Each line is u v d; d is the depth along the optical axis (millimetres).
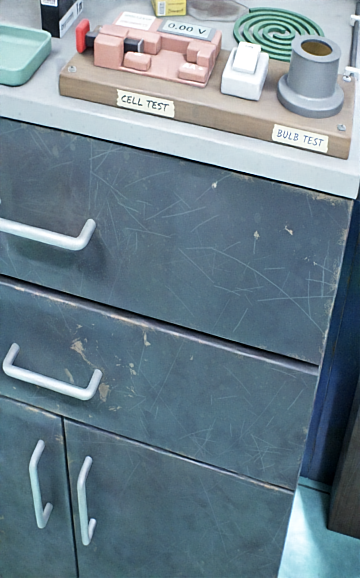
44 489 900
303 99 548
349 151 538
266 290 620
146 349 705
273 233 586
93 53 609
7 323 750
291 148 550
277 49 673
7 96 590
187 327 673
